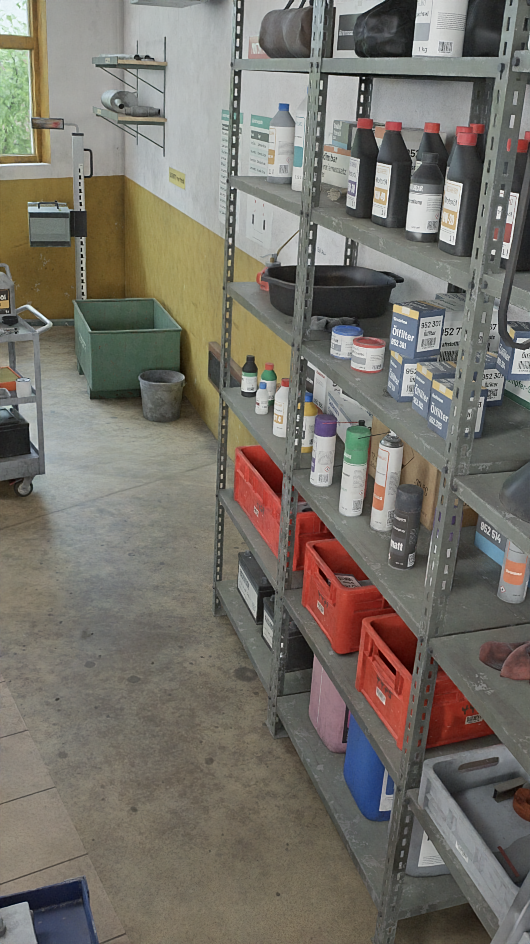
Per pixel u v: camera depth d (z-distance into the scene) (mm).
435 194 1948
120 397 6228
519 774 2140
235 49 2968
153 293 7157
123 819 2724
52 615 3722
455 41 1854
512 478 1697
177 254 6258
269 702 3120
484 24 1937
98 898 2453
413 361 2096
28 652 3477
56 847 2608
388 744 2257
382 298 2858
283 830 2717
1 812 2719
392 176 2119
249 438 4944
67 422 5750
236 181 3035
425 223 1970
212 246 5370
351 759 2654
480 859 1814
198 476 5085
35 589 3899
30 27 7142
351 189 2301
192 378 6111
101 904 2436
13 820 2693
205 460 5300
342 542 2381
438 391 1928
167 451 5396
